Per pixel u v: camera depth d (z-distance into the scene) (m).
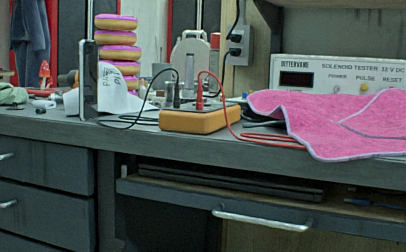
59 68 3.225
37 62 3.072
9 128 0.836
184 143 0.682
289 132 0.702
